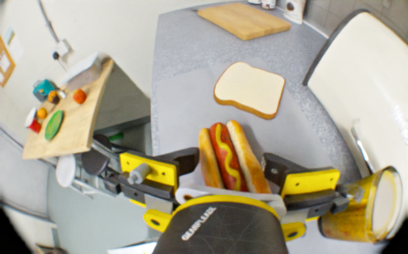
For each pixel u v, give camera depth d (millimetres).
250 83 239
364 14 110
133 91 1010
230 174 125
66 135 424
